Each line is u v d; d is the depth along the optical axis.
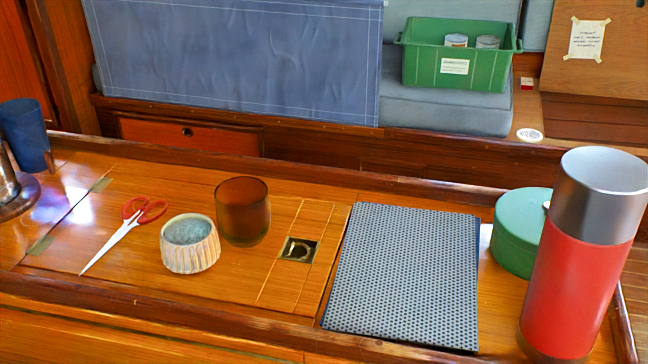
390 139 1.956
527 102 2.109
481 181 1.979
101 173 1.034
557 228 0.598
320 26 1.791
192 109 2.078
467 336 0.720
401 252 0.846
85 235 0.895
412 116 1.922
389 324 0.736
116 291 0.752
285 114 1.995
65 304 0.775
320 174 0.983
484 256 0.849
